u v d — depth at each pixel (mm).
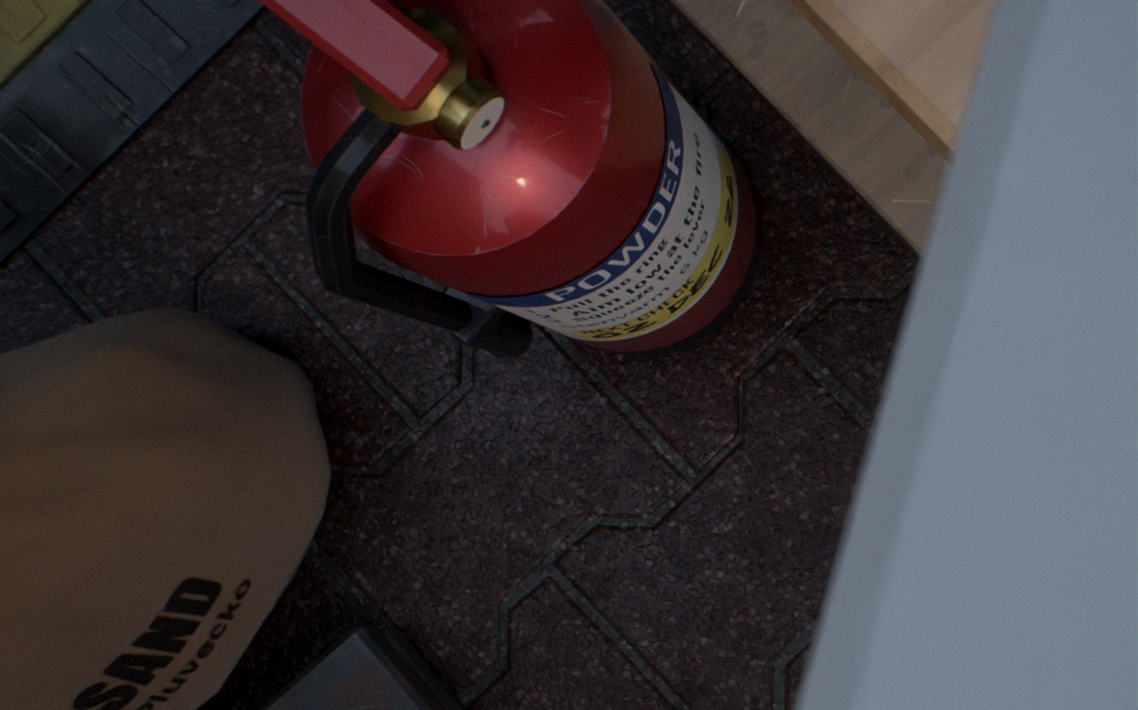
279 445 1179
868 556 66
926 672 60
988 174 66
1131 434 55
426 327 1281
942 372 65
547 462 1272
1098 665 54
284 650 1285
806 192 1261
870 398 1254
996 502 60
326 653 1221
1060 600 56
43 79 1277
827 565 1252
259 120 1297
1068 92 63
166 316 1134
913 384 67
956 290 66
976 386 63
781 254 1261
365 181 882
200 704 1251
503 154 871
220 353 1166
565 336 1275
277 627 1286
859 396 1254
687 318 1185
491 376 1277
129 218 1303
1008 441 60
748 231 1205
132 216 1303
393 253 908
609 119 887
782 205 1262
